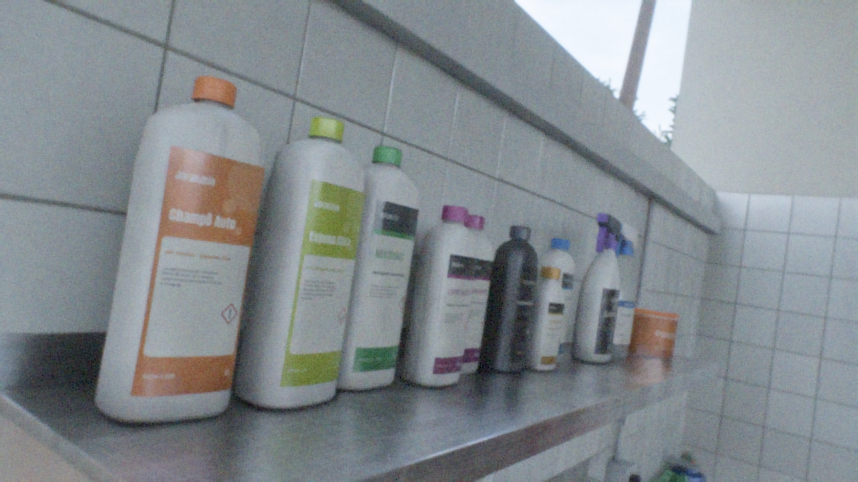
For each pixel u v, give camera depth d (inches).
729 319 93.32
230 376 17.63
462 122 35.42
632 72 415.70
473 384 27.82
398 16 27.46
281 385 18.81
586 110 50.40
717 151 97.22
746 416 90.42
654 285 73.01
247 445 15.54
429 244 26.15
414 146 32.07
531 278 32.78
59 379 18.47
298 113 25.32
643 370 41.25
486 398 25.29
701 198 89.31
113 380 15.79
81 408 16.46
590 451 59.97
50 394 17.26
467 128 35.92
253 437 16.21
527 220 43.53
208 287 16.65
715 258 95.54
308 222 19.03
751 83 95.38
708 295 95.52
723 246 95.04
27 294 17.71
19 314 17.60
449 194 35.06
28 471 18.24
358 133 28.38
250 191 17.44
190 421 16.73
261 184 17.88
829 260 86.52
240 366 19.49
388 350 24.14
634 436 72.58
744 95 95.79
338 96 27.09
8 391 17.01
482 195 38.08
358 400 21.80
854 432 82.64
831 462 83.75
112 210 19.53
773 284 90.32
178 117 16.01
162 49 20.27
